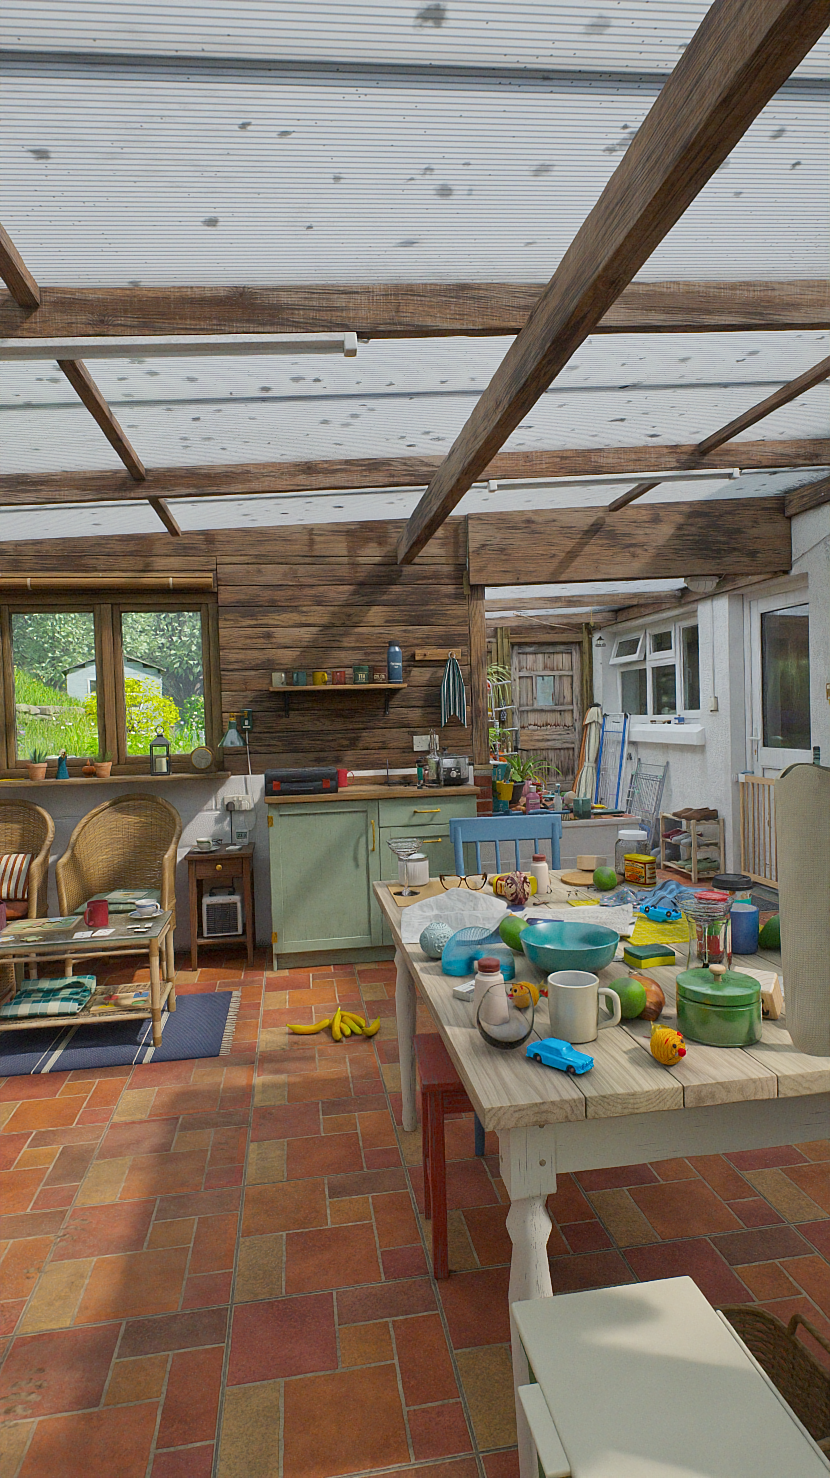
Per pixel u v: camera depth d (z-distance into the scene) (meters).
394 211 1.752
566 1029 1.262
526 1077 1.153
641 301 2.153
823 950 0.841
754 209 1.872
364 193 1.682
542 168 1.655
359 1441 1.419
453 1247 1.927
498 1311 1.717
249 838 4.497
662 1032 1.182
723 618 5.760
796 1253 1.870
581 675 8.271
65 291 1.919
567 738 9.109
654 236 1.454
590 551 4.740
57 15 1.202
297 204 1.697
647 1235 1.950
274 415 2.863
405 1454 1.392
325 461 3.409
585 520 4.731
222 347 2.007
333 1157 2.336
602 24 1.311
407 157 1.584
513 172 1.659
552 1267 1.848
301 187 1.644
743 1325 1.514
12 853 4.212
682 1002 1.277
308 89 1.389
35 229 1.698
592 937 1.672
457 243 1.897
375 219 1.775
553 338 1.854
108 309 1.935
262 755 4.498
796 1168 2.212
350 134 1.506
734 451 3.710
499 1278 1.817
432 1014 1.465
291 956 4.116
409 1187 2.180
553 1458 0.829
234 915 4.246
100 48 1.266
